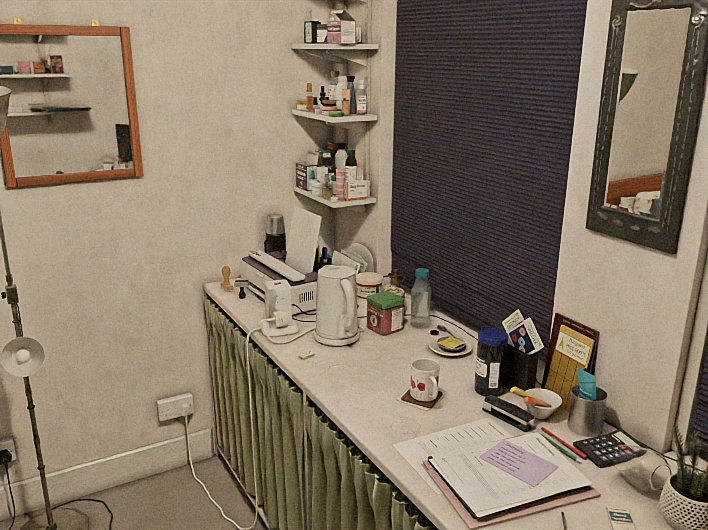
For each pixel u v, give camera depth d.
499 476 1.462
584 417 1.640
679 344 1.505
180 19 2.373
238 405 2.532
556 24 1.721
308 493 2.025
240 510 2.604
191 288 2.685
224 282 2.620
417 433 1.664
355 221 2.761
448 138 2.191
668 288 1.508
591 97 1.615
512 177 1.951
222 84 2.515
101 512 2.588
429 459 1.521
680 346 1.504
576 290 1.752
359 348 2.129
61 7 2.176
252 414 2.333
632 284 1.593
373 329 2.250
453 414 1.751
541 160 1.840
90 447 2.658
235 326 2.436
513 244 1.989
